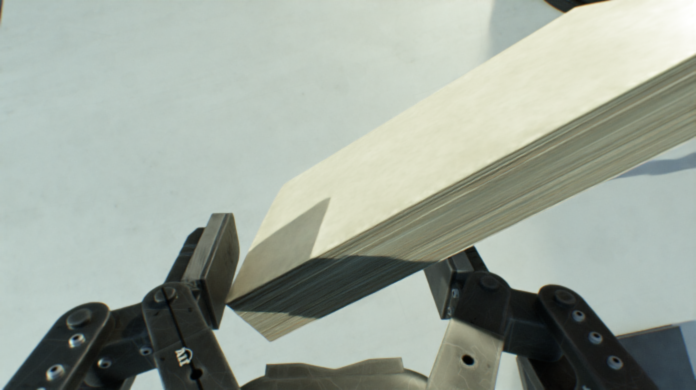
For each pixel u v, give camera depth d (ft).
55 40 1.275
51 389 0.238
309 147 1.254
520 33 1.350
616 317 1.209
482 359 0.244
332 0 1.340
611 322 1.206
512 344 0.331
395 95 1.295
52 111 1.237
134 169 1.219
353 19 1.332
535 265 1.224
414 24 1.339
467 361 0.250
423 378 0.255
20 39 1.271
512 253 1.227
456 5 1.357
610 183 1.277
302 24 1.321
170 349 0.247
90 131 1.232
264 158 1.242
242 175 1.230
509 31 1.350
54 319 1.140
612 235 1.250
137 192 1.208
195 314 0.293
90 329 0.279
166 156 1.230
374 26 1.331
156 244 1.186
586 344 0.275
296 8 1.330
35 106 1.238
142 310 0.295
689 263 1.246
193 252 0.383
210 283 0.347
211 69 1.282
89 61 1.269
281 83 1.285
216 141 1.244
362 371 0.260
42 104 1.240
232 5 1.321
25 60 1.260
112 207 1.198
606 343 0.276
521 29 1.353
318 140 1.259
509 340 0.329
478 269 0.368
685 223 1.267
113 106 1.248
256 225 1.207
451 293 0.364
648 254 1.245
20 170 1.204
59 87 1.251
